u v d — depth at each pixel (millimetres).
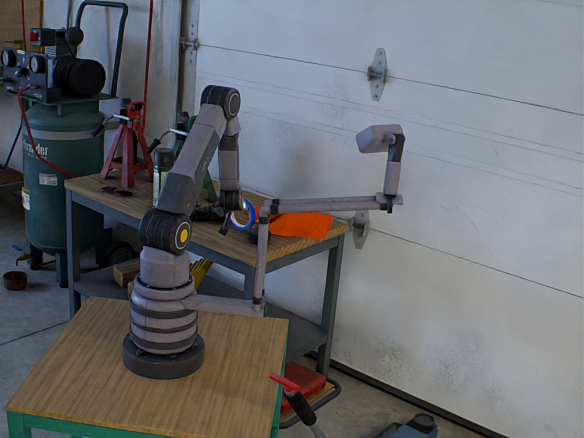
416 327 2411
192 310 1650
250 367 1733
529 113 2005
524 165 2048
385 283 2459
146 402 1545
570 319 2045
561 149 1963
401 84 2259
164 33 2999
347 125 2427
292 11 2476
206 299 1638
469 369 2305
